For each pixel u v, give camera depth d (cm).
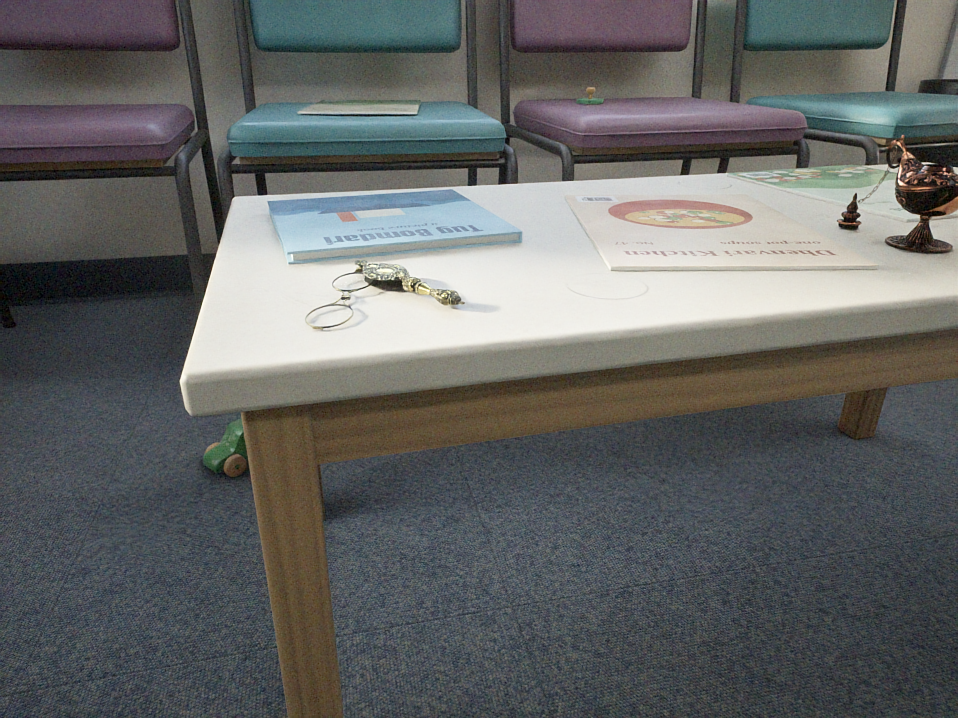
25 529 90.4
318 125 108.8
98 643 73.4
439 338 40.8
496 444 109.3
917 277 51.5
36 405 120.9
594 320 43.5
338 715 52.5
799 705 66.7
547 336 41.3
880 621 76.4
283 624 47.7
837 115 138.1
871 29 169.4
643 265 52.9
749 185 84.5
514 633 74.4
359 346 39.7
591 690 68.0
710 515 93.0
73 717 65.5
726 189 82.3
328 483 99.6
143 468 103.1
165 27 136.2
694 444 109.4
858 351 52.4
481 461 104.8
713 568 83.7
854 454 107.0
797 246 57.8
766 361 50.6
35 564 84.4
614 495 97.0
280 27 140.6
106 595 79.6
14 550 86.7
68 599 79.1
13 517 92.7
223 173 109.7
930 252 57.1
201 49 153.1
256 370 37.3
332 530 90.0
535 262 55.0
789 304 46.2
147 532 89.7
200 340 40.5
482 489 98.3
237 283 50.0
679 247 57.6
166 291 172.2
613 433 112.4
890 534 89.7
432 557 85.3
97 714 65.8
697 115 121.8
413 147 111.7
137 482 99.9
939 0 186.2
